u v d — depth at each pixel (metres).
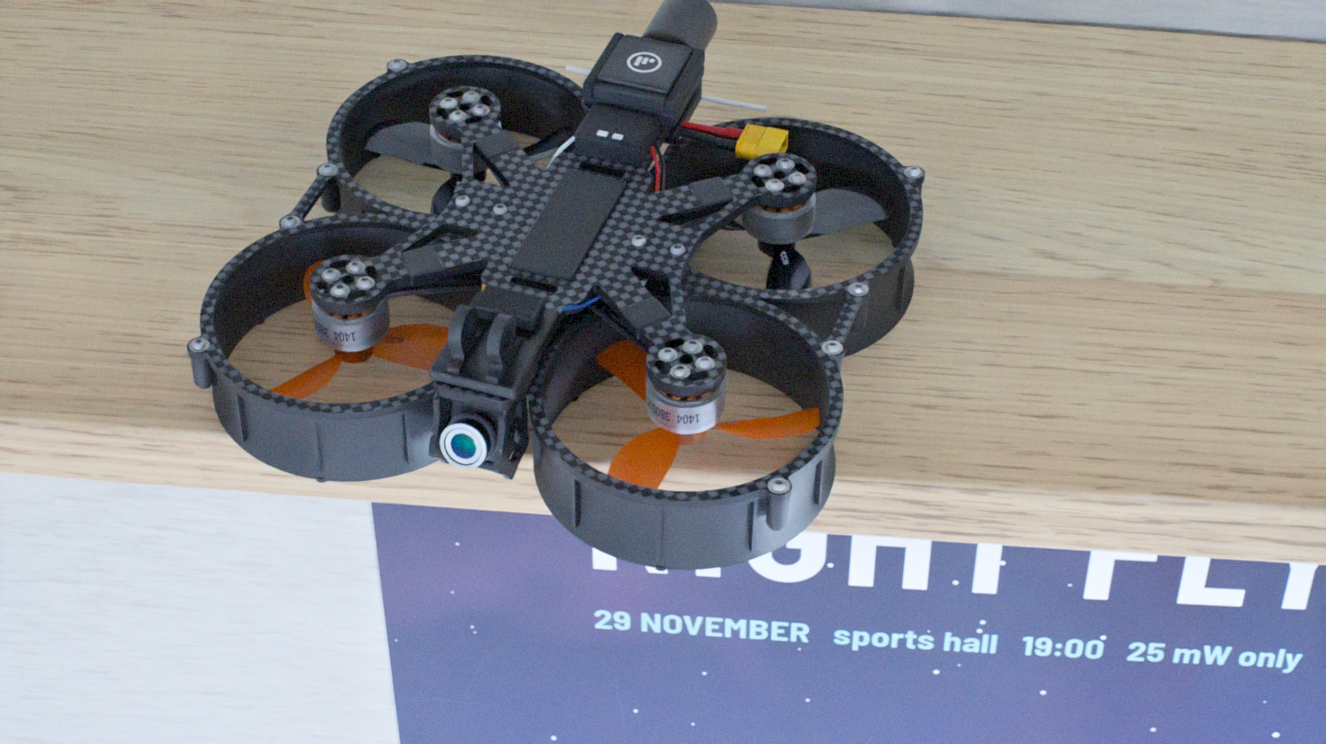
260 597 0.959
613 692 0.975
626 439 0.619
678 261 0.618
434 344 0.623
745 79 0.729
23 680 1.007
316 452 0.602
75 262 0.667
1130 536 0.614
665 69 0.656
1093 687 0.949
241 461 0.624
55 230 0.677
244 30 0.746
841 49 0.740
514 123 0.706
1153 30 0.753
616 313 0.608
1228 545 0.613
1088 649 0.935
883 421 0.625
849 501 0.614
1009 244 0.675
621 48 0.663
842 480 0.611
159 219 0.681
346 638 0.970
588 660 0.964
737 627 0.944
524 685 0.978
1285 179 0.697
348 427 0.598
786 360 0.621
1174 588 0.910
